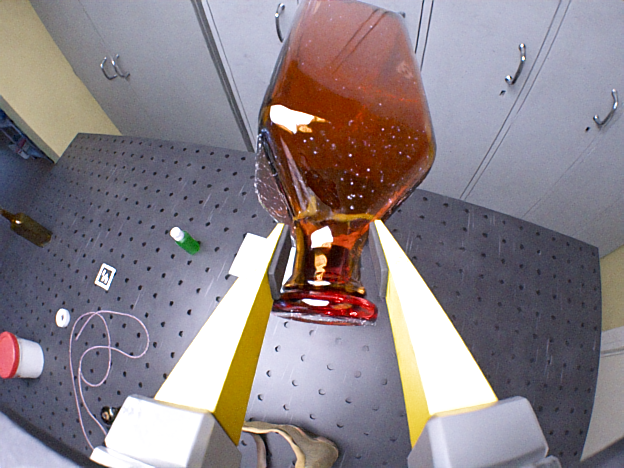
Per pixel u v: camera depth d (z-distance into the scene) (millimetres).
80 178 772
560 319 457
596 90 413
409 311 57
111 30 692
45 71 779
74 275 611
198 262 595
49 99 863
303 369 485
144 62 832
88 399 467
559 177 714
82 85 1014
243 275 75
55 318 560
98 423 440
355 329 508
